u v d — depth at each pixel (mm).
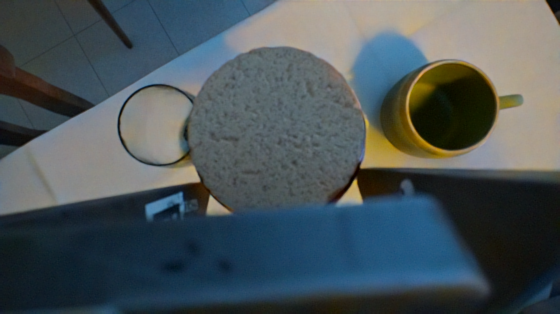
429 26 334
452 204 52
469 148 257
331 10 335
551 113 331
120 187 334
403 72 333
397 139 287
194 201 107
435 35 334
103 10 912
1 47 337
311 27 335
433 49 333
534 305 320
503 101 268
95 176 334
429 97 324
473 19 333
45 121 1093
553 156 331
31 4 1099
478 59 333
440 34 333
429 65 259
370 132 333
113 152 334
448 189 53
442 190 55
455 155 261
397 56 334
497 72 332
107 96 1092
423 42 334
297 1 335
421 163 332
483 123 276
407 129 261
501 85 332
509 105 267
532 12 333
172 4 1095
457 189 50
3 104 1095
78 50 1095
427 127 324
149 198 74
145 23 1094
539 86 332
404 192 70
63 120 1092
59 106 490
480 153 331
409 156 332
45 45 1096
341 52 334
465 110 307
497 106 258
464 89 297
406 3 334
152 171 333
